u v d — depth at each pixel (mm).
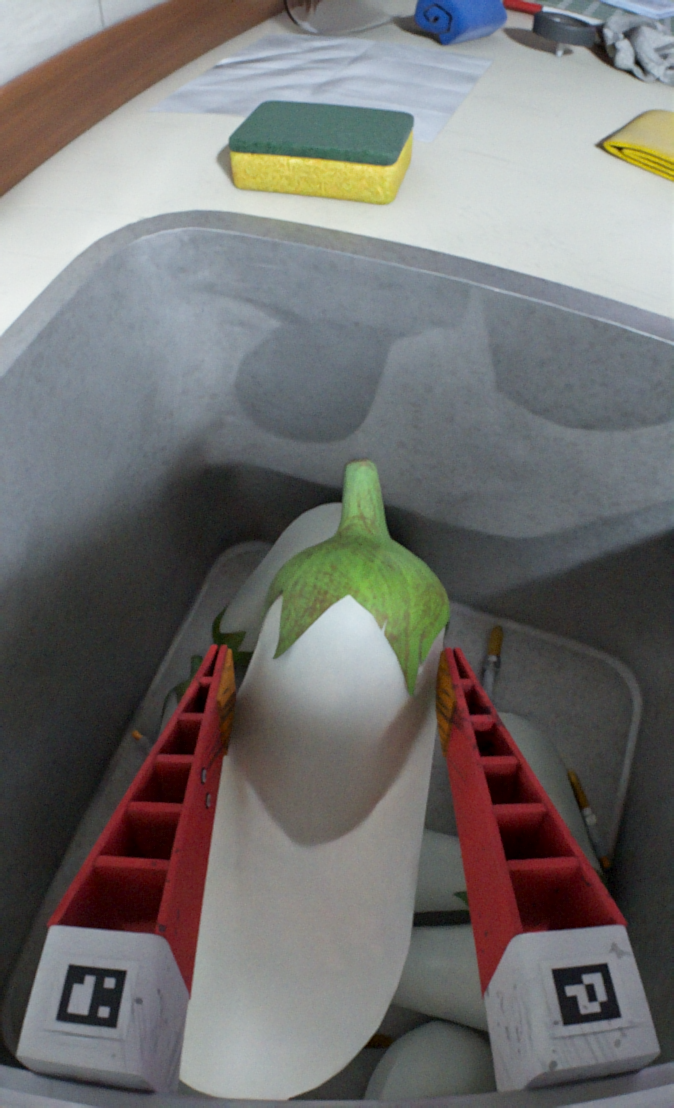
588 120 395
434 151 356
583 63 472
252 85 411
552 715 495
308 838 139
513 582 484
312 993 130
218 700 140
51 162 363
